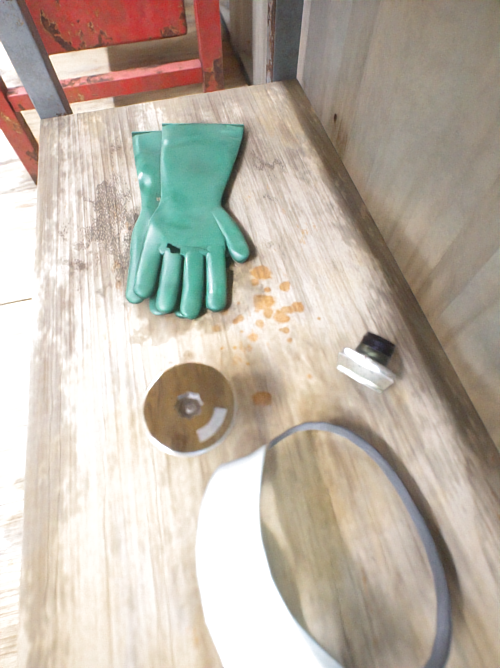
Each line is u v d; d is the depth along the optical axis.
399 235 0.502
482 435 0.317
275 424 0.325
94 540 0.286
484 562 0.274
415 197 0.448
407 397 0.334
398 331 0.365
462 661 0.248
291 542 0.282
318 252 0.413
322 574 0.272
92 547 0.284
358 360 0.304
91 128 0.527
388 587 0.268
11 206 0.821
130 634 0.258
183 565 0.277
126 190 0.466
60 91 0.533
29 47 0.468
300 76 0.642
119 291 0.394
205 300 0.387
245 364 0.352
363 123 0.471
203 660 0.251
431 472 0.304
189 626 0.260
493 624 0.257
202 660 0.251
